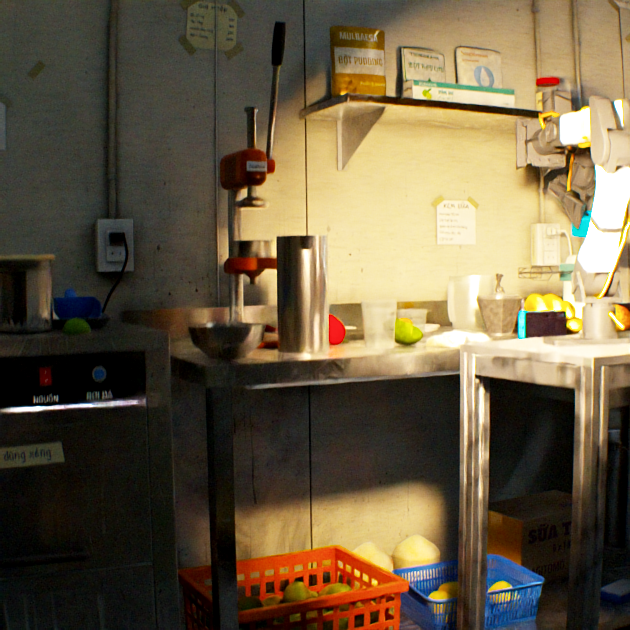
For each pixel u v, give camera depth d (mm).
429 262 2532
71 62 2100
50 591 1501
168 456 1582
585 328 1659
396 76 2468
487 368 1655
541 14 2674
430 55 2378
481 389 1705
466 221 2577
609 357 1448
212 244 2268
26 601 1483
